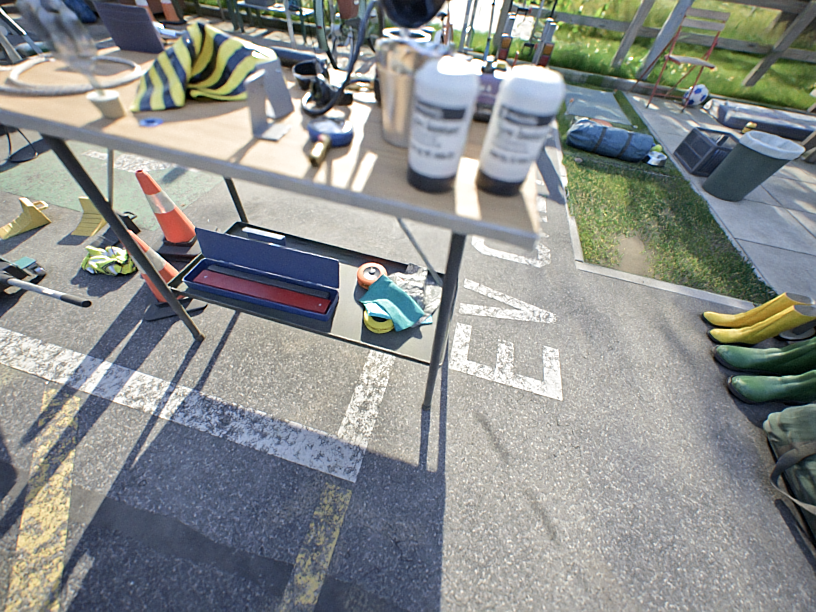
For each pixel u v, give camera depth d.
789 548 0.794
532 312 1.242
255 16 4.143
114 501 0.730
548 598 0.689
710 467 0.909
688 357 1.167
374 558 0.706
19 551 0.660
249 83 0.368
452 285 0.498
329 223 1.499
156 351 0.986
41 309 1.047
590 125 2.268
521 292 1.312
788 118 3.185
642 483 0.863
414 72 0.352
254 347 1.027
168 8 3.713
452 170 0.346
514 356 1.098
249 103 0.381
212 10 4.221
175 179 1.621
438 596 0.675
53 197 1.434
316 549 0.707
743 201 2.070
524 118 0.300
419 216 0.353
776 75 4.731
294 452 0.832
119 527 0.700
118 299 1.101
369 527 0.743
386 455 0.850
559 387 1.033
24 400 0.856
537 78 0.283
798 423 0.885
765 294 1.445
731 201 2.053
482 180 0.371
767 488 0.885
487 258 1.437
